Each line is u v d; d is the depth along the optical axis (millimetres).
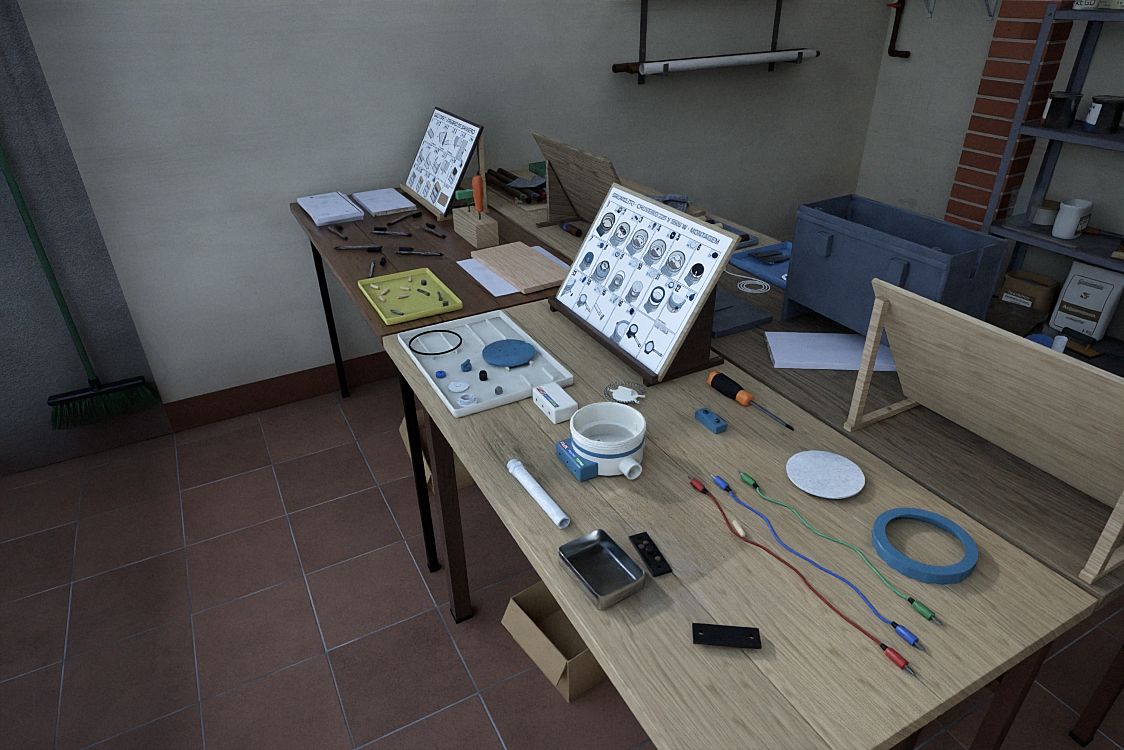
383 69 2460
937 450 1173
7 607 1946
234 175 2386
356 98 2461
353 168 2560
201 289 2498
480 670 1745
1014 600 896
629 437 1203
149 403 2514
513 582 1993
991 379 1036
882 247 1314
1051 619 869
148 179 2273
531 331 1584
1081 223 2735
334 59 2374
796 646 841
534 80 2736
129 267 2359
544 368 1415
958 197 3244
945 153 3370
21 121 2058
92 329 2389
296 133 2419
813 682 799
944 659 822
